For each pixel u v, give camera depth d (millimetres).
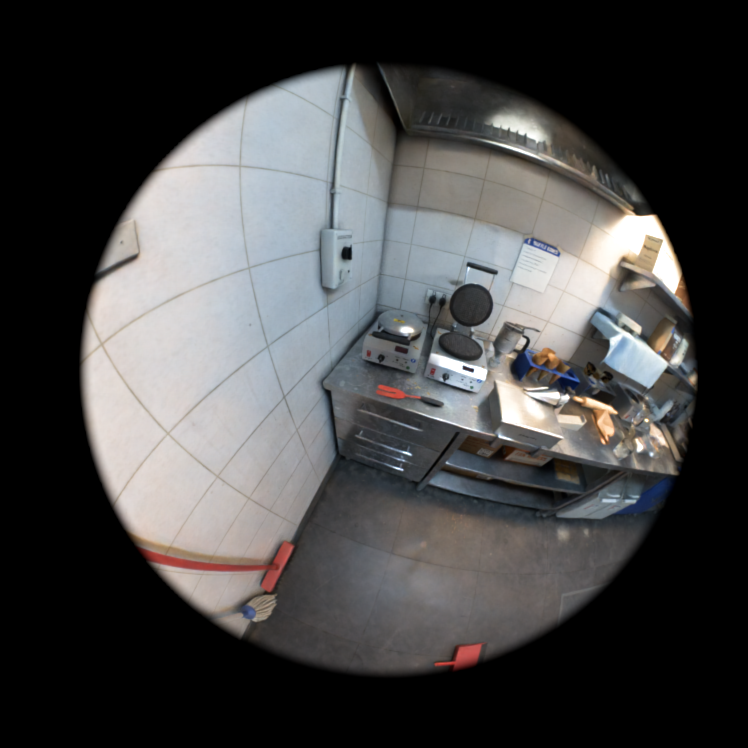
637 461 584
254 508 530
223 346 335
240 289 334
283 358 539
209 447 341
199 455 314
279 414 588
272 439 578
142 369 183
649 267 436
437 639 553
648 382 644
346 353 1010
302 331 592
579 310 868
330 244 515
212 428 345
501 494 1134
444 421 719
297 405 684
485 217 786
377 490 1277
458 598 759
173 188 128
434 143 626
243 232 287
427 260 1006
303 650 423
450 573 886
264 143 213
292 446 716
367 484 1301
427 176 741
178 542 229
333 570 851
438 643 530
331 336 793
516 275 897
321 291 622
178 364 247
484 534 1080
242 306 353
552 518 1131
